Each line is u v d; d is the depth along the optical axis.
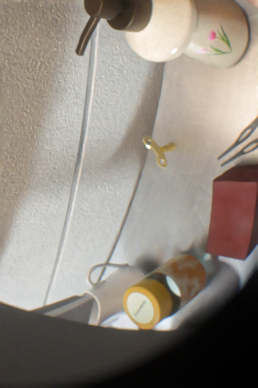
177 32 0.138
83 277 0.416
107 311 0.245
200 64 0.233
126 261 0.337
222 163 0.201
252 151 0.158
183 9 0.132
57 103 0.279
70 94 0.282
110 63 0.289
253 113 0.170
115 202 0.366
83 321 0.062
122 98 0.309
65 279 0.396
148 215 0.307
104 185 0.344
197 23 0.146
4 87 0.255
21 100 0.265
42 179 0.302
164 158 0.258
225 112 0.204
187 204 0.246
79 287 0.427
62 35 0.260
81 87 0.284
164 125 0.289
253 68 0.168
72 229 0.351
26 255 0.337
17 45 0.248
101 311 0.245
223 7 0.156
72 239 0.359
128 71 0.301
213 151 0.218
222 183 0.163
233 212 0.147
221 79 0.208
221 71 0.207
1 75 0.251
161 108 0.293
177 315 0.212
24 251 0.333
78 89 0.283
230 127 0.198
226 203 0.156
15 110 0.266
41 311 0.052
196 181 0.237
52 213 0.326
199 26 0.150
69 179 0.317
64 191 0.320
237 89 0.189
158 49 0.154
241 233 0.133
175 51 0.146
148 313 0.176
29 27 0.247
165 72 0.284
